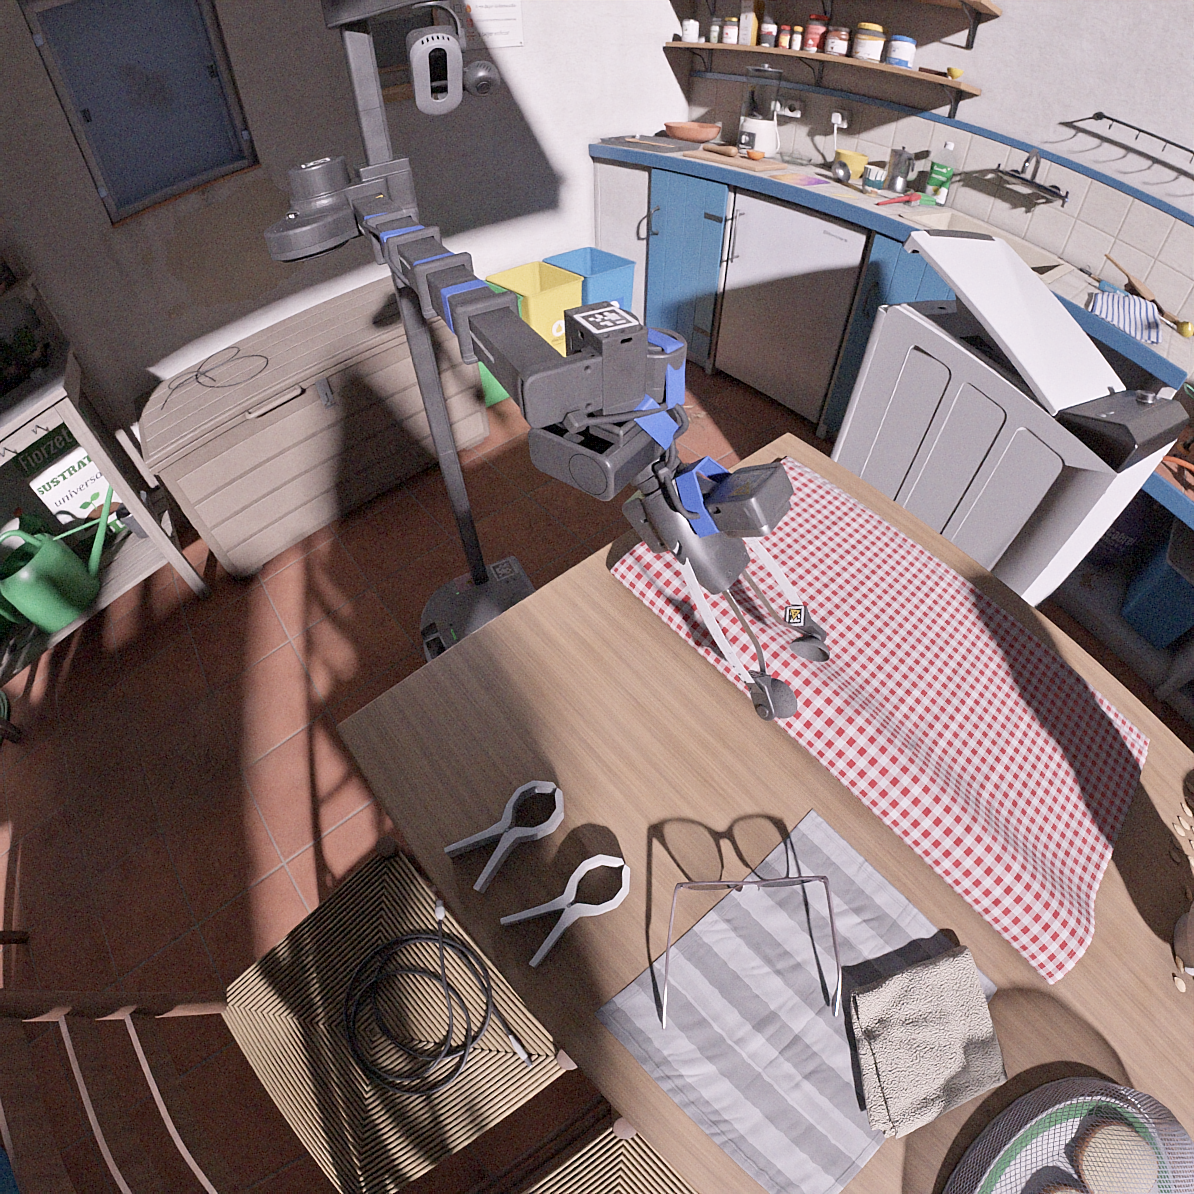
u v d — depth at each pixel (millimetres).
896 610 634
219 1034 913
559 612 652
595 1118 673
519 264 2127
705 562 423
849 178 1522
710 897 468
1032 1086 330
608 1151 531
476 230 1888
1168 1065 306
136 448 1522
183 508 1346
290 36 982
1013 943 399
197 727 1362
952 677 578
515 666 612
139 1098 792
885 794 482
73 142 816
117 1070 819
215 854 1161
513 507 1812
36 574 1156
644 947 445
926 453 1097
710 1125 351
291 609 1595
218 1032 915
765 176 1487
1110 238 1119
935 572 666
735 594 620
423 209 1691
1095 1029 347
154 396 1374
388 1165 509
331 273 1647
